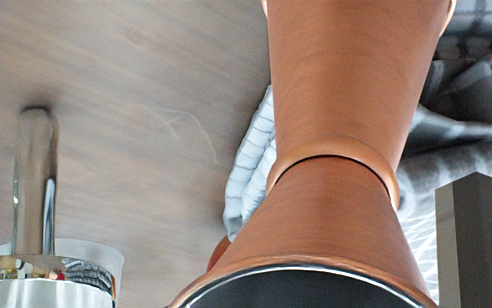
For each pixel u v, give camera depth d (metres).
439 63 0.307
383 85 0.197
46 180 0.383
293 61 0.206
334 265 0.138
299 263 0.139
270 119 0.397
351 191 0.166
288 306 0.181
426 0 0.226
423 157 0.292
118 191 0.477
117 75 0.378
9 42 0.354
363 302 0.180
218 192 0.484
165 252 0.557
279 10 0.226
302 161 0.180
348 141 0.180
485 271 0.139
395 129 0.194
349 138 0.181
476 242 0.147
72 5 0.335
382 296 0.177
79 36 0.352
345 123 0.186
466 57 0.324
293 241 0.147
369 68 0.198
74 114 0.405
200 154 0.444
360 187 0.169
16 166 0.386
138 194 0.481
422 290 0.148
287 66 0.207
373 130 0.188
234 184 0.445
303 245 0.145
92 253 0.536
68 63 0.369
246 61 0.373
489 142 0.298
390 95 0.197
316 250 0.144
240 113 0.411
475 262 0.142
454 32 0.319
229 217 0.451
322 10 0.212
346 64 0.198
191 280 0.603
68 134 0.420
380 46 0.204
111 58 0.367
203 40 0.359
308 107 0.192
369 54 0.201
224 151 0.443
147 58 0.368
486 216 0.152
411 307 0.168
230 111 0.409
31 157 0.384
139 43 0.358
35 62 0.367
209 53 0.367
